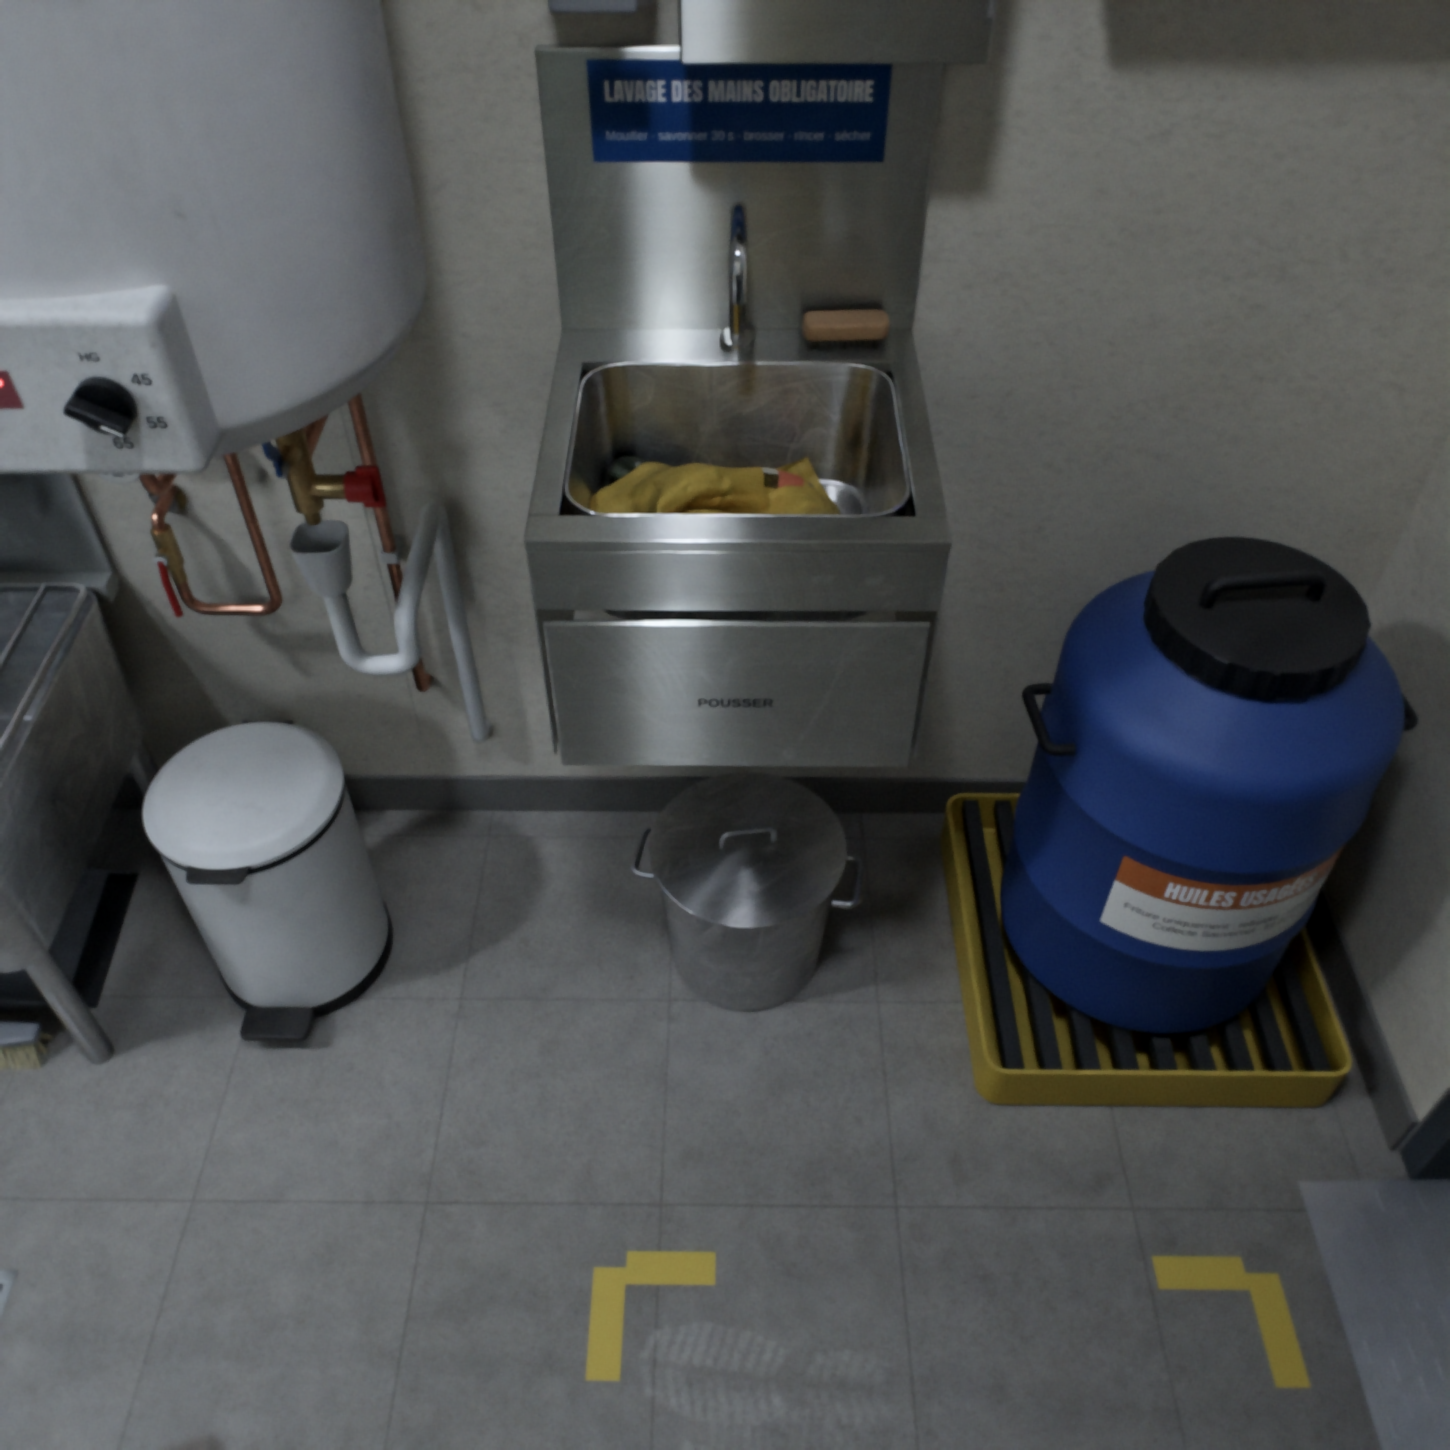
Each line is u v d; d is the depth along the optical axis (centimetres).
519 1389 148.9
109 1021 182.7
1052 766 153.5
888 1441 145.0
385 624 181.3
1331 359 149.8
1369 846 175.6
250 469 162.6
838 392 143.6
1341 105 129.4
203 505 166.7
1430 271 141.9
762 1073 176.6
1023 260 141.5
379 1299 156.0
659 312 145.0
